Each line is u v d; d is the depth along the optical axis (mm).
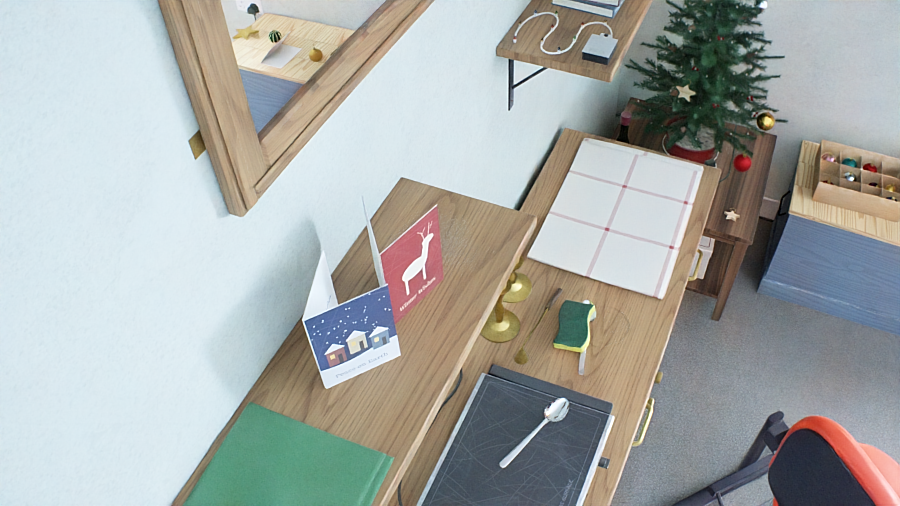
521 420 1476
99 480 726
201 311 825
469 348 1020
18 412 600
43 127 551
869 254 2399
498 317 1636
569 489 1375
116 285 683
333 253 1088
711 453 2318
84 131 593
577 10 1547
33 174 555
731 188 2463
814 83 2493
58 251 602
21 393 599
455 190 1493
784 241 2523
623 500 2229
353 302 882
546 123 1999
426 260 1021
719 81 2255
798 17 2352
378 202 1180
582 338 1604
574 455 1422
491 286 1074
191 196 753
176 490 867
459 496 1374
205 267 810
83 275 638
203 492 868
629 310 1694
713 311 2628
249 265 892
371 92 1051
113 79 606
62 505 680
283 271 971
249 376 962
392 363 994
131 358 731
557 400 1488
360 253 1122
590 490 1414
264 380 980
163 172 703
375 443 916
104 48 586
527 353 1627
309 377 982
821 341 2578
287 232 953
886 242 2309
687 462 2302
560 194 1927
